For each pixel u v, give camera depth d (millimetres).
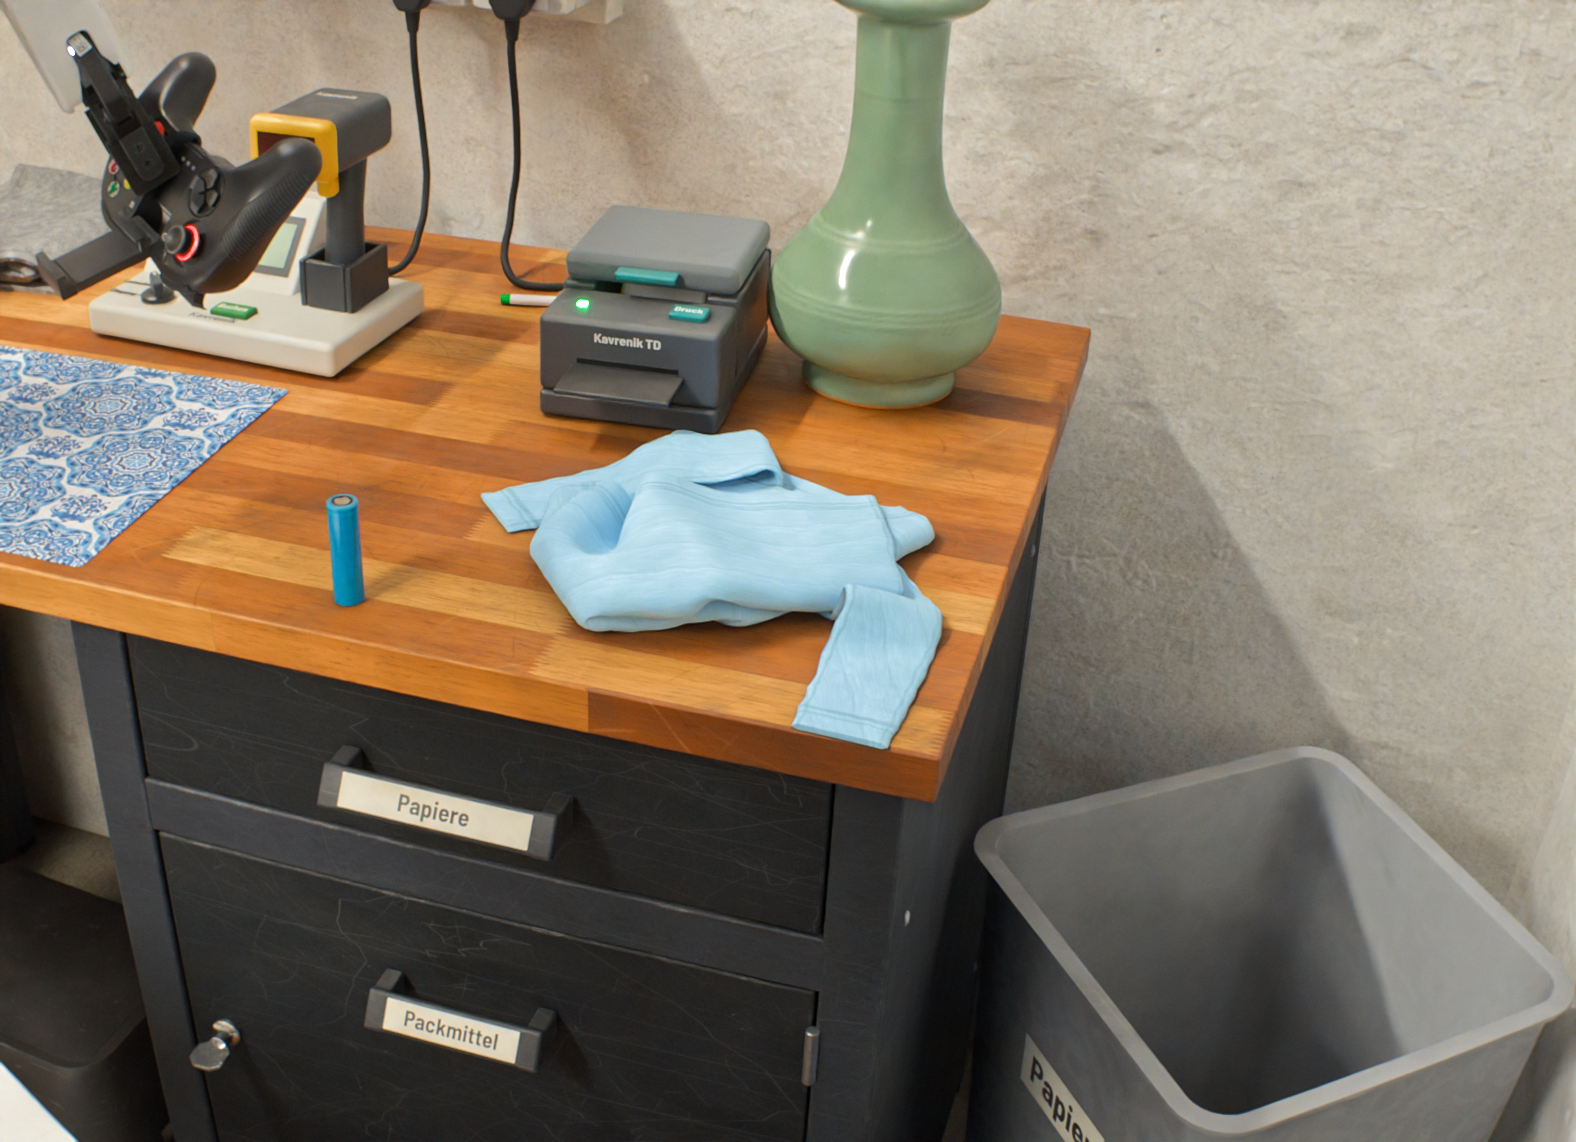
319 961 1231
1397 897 1442
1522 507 1508
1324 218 1442
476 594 1098
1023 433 1320
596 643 1058
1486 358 1456
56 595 1101
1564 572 1522
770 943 1107
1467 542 1536
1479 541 1533
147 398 1311
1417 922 1421
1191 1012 1612
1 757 2073
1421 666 1604
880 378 1311
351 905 1194
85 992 1648
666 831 1088
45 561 1109
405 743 1112
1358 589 1587
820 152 1532
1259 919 1588
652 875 1107
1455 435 1495
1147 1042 1607
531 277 1537
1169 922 1541
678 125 1557
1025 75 1453
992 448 1296
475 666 1034
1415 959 1427
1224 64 1401
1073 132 1465
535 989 1183
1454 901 1377
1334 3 1353
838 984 1106
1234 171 1444
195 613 1074
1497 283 1426
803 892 1081
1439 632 1582
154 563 1113
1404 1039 1448
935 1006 1457
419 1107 1276
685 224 1359
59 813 2198
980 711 1362
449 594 1097
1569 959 1433
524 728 1080
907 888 1121
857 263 1284
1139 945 1540
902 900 1108
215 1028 1294
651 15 1516
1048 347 1457
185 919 1251
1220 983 1609
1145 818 1469
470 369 1373
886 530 1134
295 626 1059
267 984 1259
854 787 1032
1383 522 1552
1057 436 1345
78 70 1001
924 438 1305
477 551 1142
